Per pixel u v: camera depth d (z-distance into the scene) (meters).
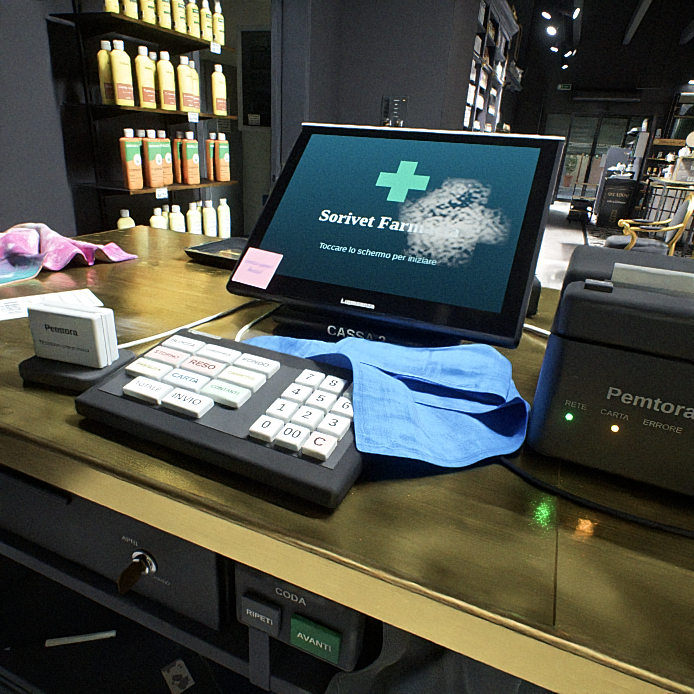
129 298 0.678
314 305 0.573
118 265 0.831
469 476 0.358
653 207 7.929
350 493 0.334
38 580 0.740
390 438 0.355
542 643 0.252
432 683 0.364
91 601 0.713
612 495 0.348
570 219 9.545
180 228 1.865
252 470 0.331
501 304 0.515
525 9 10.947
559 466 0.376
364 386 0.381
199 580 0.405
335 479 0.316
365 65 3.255
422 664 0.378
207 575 0.398
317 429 0.350
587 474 0.369
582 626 0.251
